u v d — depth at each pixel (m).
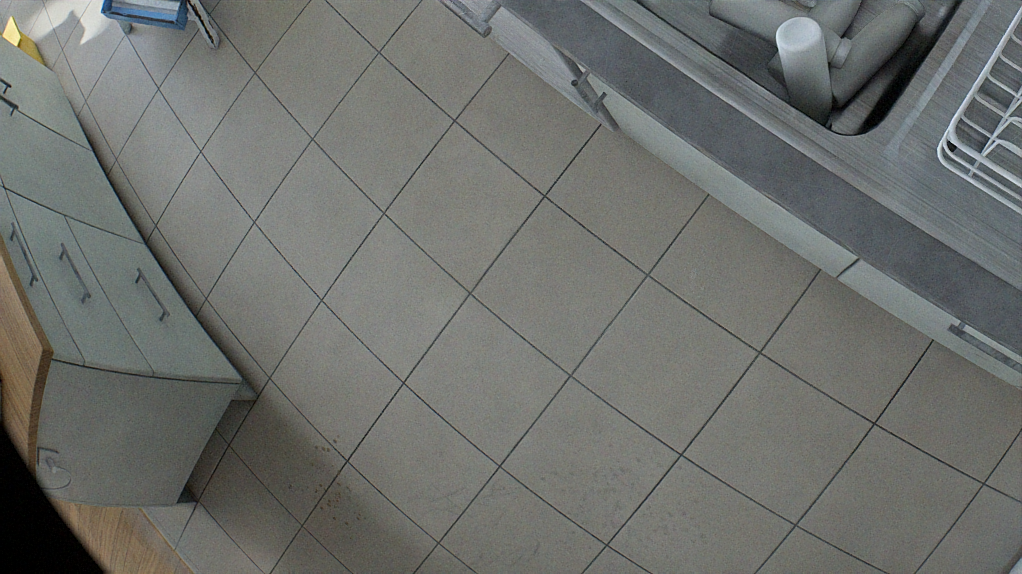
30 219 0.972
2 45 1.329
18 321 0.678
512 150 1.791
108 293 1.115
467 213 1.724
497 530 1.411
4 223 0.836
